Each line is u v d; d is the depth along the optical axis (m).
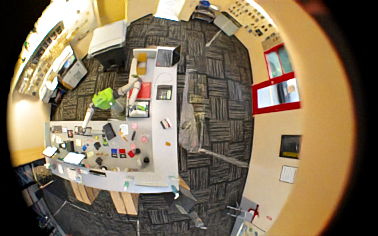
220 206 3.171
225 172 3.245
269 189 2.383
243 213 3.030
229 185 3.285
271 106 2.889
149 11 2.481
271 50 2.681
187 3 2.170
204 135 3.083
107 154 1.520
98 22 1.355
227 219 3.266
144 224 2.386
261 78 3.282
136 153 1.623
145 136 1.752
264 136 3.071
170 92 1.507
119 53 1.866
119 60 2.127
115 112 2.317
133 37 2.576
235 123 3.411
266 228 1.757
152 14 2.697
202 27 3.303
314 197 0.089
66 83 1.558
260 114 3.325
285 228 0.120
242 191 3.408
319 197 0.071
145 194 2.527
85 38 1.439
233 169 3.339
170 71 1.629
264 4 0.223
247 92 3.655
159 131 1.549
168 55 1.610
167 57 1.604
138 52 1.582
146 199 2.519
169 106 1.605
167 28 2.905
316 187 0.100
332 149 0.083
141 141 1.729
